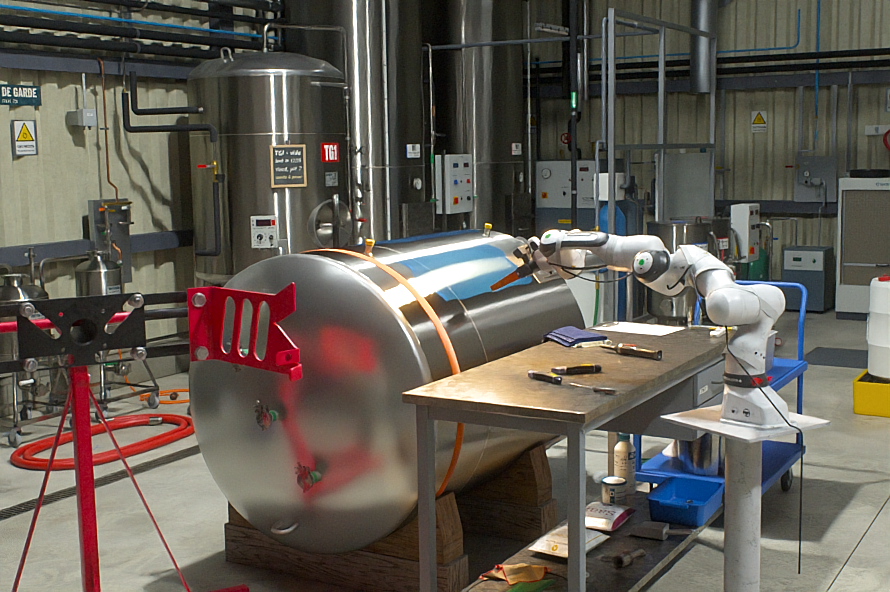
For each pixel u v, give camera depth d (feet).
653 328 14.973
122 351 26.541
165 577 14.548
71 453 20.698
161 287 28.057
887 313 22.231
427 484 11.406
